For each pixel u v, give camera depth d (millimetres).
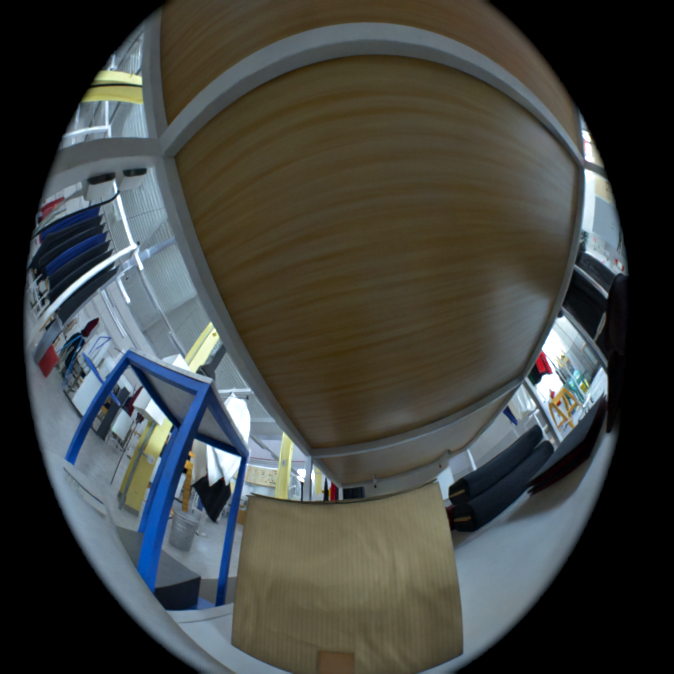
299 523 178
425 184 233
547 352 1931
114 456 915
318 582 110
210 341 1916
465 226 261
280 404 587
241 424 1894
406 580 88
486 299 349
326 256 317
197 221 261
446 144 184
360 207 268
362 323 398
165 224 4595
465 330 409
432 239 287
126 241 4395
